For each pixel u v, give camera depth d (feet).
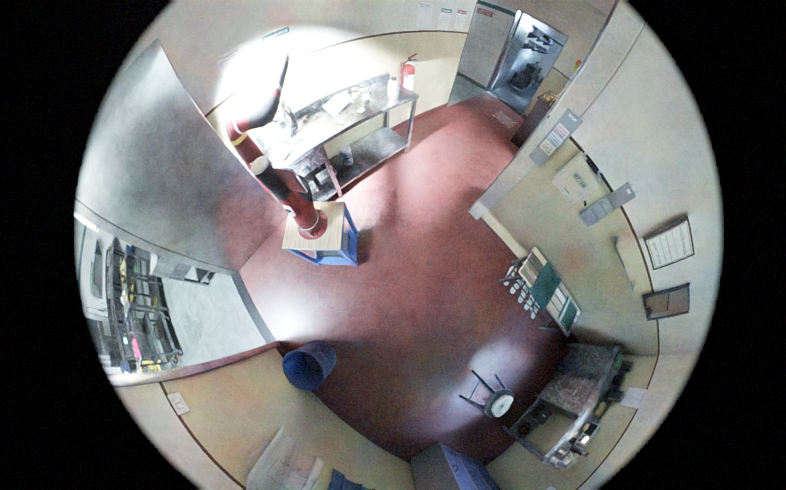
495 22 5.170
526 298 5.607
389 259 5.814
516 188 4.179
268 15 1.199
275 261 5.499
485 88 9.767
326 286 5.401
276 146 3.686
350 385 4.412
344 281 5.497
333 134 3.847
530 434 3.049
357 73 4.060
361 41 3.147
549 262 4.548
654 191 0.987
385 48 3.745
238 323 4.607
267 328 4.733
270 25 1.445
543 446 2.060
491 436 3.659
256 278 5.235
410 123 5.704
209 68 1.247
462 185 6.904
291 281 5.344
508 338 5.122
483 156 7.550
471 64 8.956
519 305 5.518
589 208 2.540
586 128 1.804
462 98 9.172
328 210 3.717
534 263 4.514
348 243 5.210
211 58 1.111
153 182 1.272
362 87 4.299
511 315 5.396
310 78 3.296
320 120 4.015
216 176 2.772
